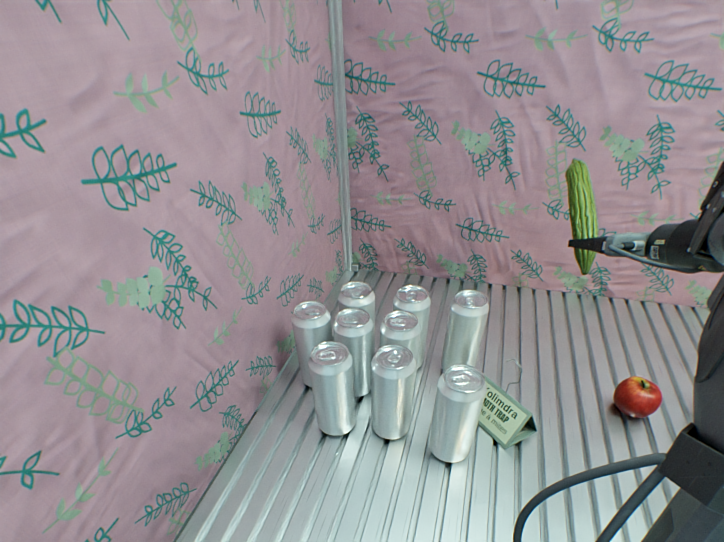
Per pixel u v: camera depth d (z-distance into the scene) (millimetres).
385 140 854
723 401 173
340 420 637
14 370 310
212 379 570
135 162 383
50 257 321
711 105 684
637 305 926
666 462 188
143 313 425
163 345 463
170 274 454
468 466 624
